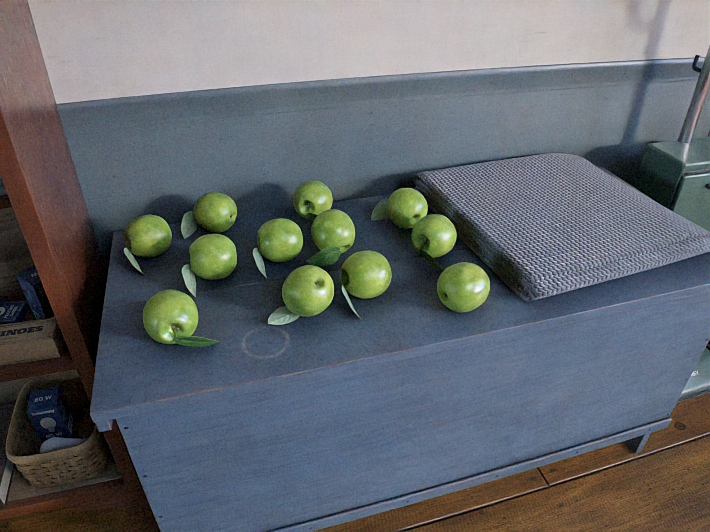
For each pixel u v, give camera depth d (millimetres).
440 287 837
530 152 1297
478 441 1018
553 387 991
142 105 977
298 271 808
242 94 1017
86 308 932
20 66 759
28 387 1182
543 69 1172
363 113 1118
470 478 1076
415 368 845
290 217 1104
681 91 1327
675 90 1319
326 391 815
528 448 1090
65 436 1182
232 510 916
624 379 1052
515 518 1172
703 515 1169
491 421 993
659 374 1083
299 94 1052
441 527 1155
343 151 1153
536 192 1104
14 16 759
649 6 1169
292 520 987
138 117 987
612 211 1039
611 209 1046
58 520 1151
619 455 1306
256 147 1092
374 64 1069
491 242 944
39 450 1169
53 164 863
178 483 836
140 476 803
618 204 1060
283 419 822
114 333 810
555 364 951
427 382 873
